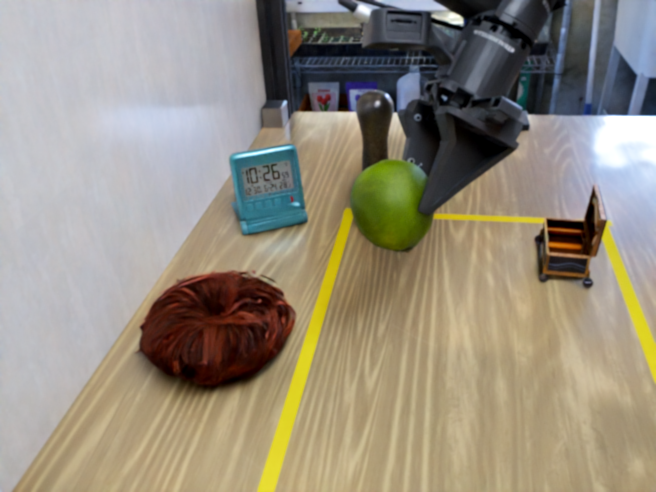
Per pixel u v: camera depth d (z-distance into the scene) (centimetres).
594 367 56.2
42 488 48.6
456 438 50.5
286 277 70.5
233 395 55.8
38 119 49.3
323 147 100.1
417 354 58.9
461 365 57.4
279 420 53.0
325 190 87.7
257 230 78.3
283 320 58.0
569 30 290.5
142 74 65.4
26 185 48.3
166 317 57.5
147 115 67.0
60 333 53.7
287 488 47.4
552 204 81.0
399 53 273.7
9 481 48.2
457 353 58.7
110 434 52.8
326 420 52.8
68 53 52.6
